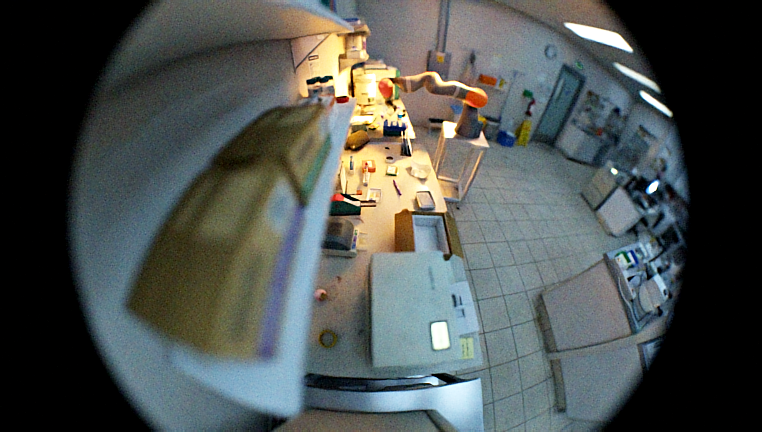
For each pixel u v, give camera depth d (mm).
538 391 793
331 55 1007
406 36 2251
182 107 175
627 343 333
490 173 2599
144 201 134
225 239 131
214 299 98
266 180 182
